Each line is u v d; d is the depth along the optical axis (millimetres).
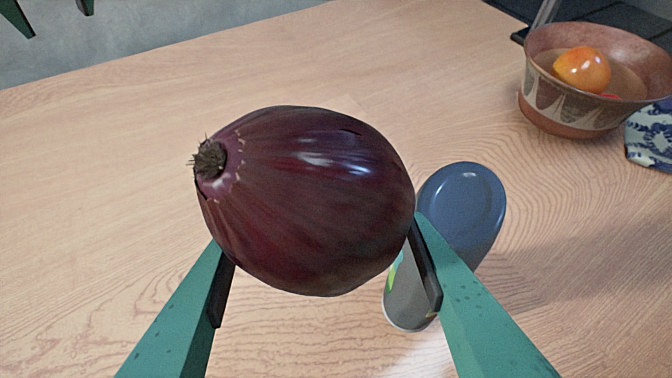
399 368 283
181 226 369
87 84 530
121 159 431
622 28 2084
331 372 281
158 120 477
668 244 353
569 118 390
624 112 363
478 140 449
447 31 626
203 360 75
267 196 65
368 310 313
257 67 557
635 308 313
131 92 517
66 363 286
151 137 456
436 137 453
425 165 422
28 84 531
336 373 281
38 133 461
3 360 288
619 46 427
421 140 450
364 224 71
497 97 505
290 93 513
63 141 452
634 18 2161
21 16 174
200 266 88
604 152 435
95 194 397
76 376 280
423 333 300
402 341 296
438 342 295
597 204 385
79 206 386
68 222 373
